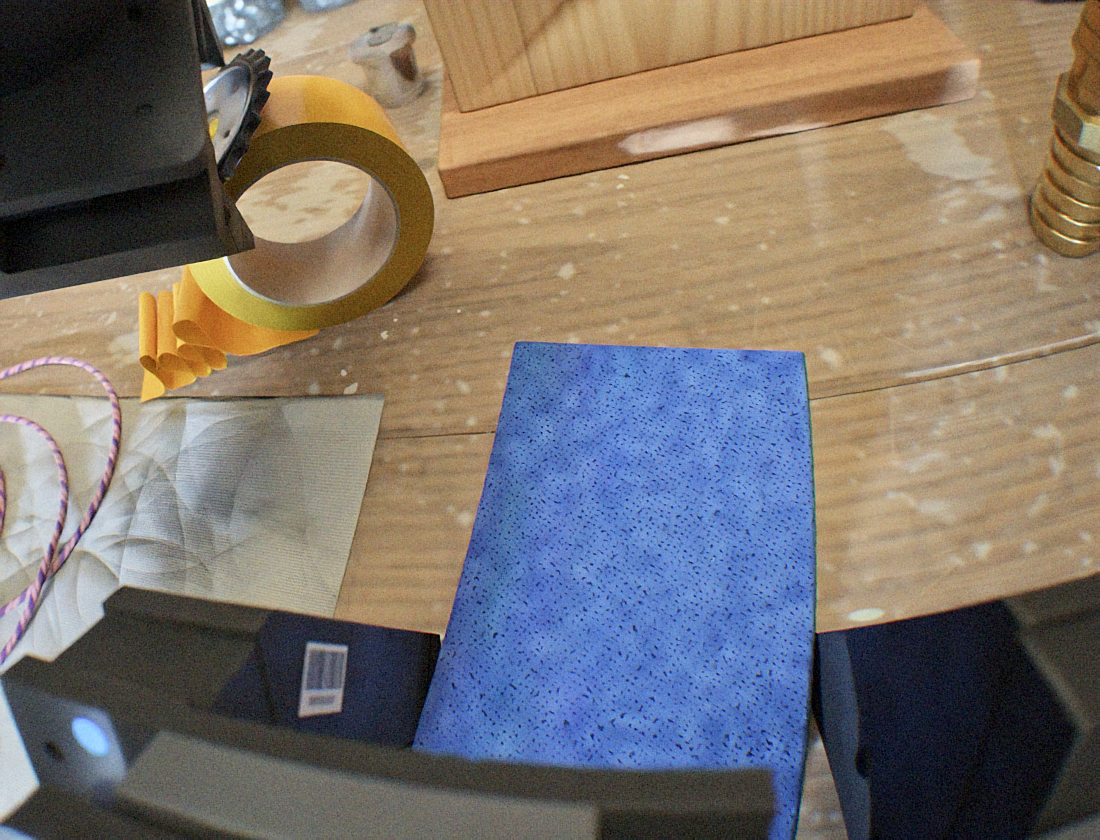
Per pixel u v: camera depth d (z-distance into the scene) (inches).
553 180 10.16
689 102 8.99
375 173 8.39
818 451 5.50
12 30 3.79
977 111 6.99
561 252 9.01
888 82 7.47
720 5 8.86
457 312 9.08
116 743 2.32
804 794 3.56
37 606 8.22
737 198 8.21
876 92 7.63
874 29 8.18
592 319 7.98
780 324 6.66
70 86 4.34
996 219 5.90
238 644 2.89
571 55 10.11
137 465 9.46
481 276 9.38
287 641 3.10
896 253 6.42
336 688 3.49
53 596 8.25
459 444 7.57
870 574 4.48
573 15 9.65
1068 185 4.71
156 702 2.36
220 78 8.99
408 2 18.04
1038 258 5.28
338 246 10.43
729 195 8.31
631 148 9.40
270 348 10.05
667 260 8.06
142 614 3.16
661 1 9.10
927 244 6.26
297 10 21.56
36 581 8.26
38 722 2.54
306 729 3.13
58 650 7.55
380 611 6.49
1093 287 4.64
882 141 7.58
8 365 13.18
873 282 6.36
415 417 8.12
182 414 9.88
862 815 2.44
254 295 9.38
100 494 9.18
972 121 6.94
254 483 8.29
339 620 3.68
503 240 9.70
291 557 7.28
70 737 2.46
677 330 7.28
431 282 9.74
